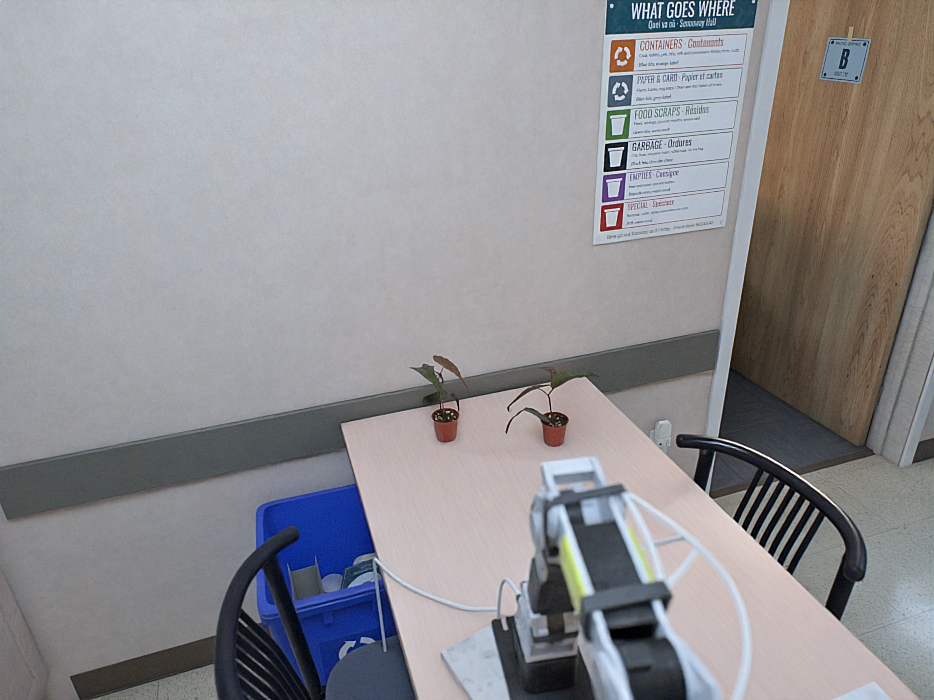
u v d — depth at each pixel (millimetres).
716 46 1631
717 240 1885
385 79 1417
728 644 1071
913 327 2457
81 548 1639
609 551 648
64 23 1201
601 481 721
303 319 1580
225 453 1642
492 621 1098
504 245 1672
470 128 1520
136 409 1538
